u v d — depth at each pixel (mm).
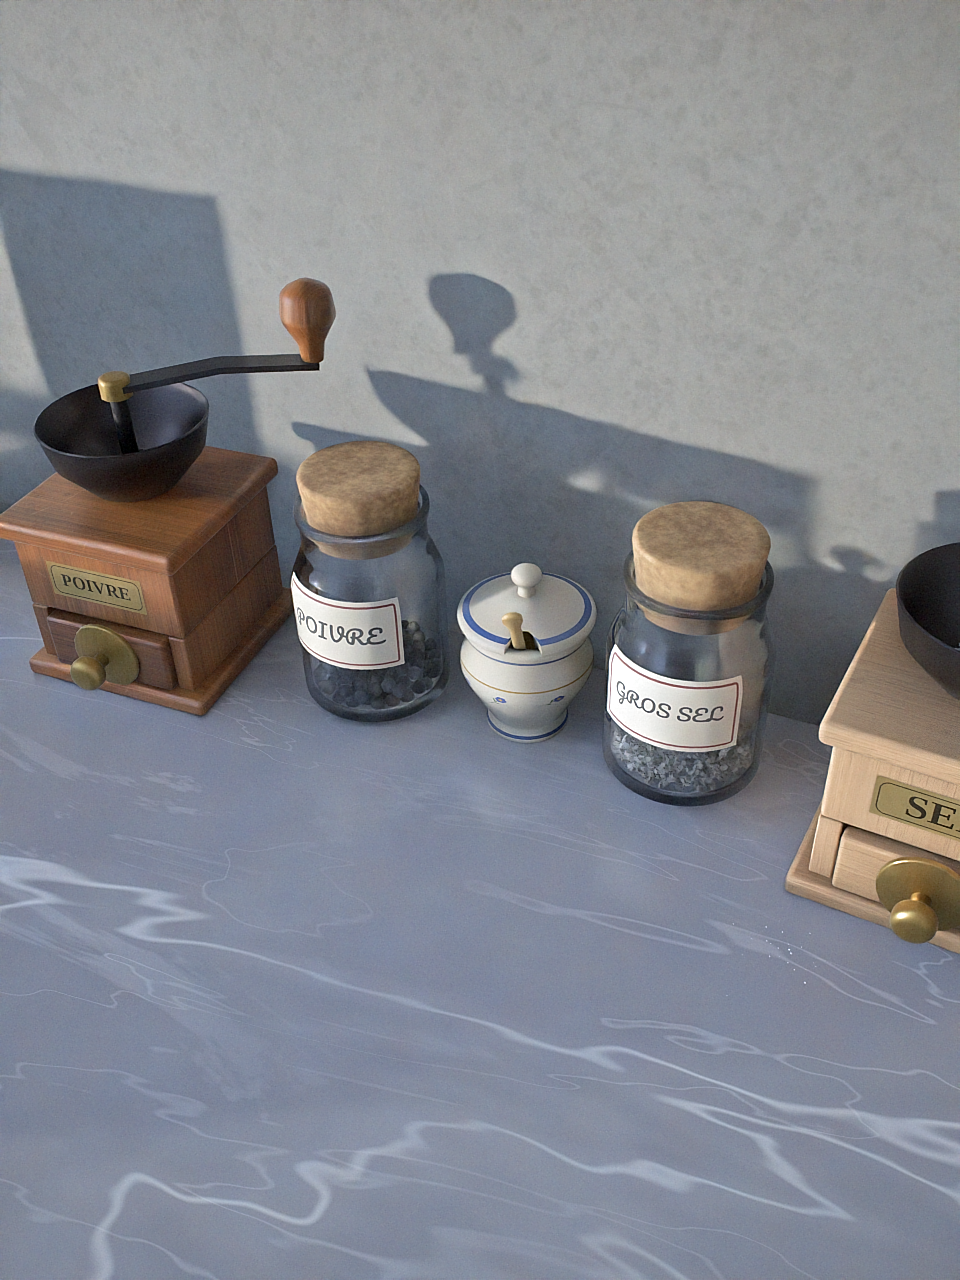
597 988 445
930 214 445
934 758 412
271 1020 438
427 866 494
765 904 474
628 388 537
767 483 534
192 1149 400
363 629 525
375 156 525
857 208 454
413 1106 410
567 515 589
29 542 546
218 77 535
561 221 506
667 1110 406
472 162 508
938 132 429
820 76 434
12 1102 416
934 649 405
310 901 481
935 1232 372
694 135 464
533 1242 373
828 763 534
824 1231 373
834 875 464
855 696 436
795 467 524
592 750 545
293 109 529
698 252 489
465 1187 387
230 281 595
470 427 584
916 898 440
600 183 490
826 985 443
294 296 523
